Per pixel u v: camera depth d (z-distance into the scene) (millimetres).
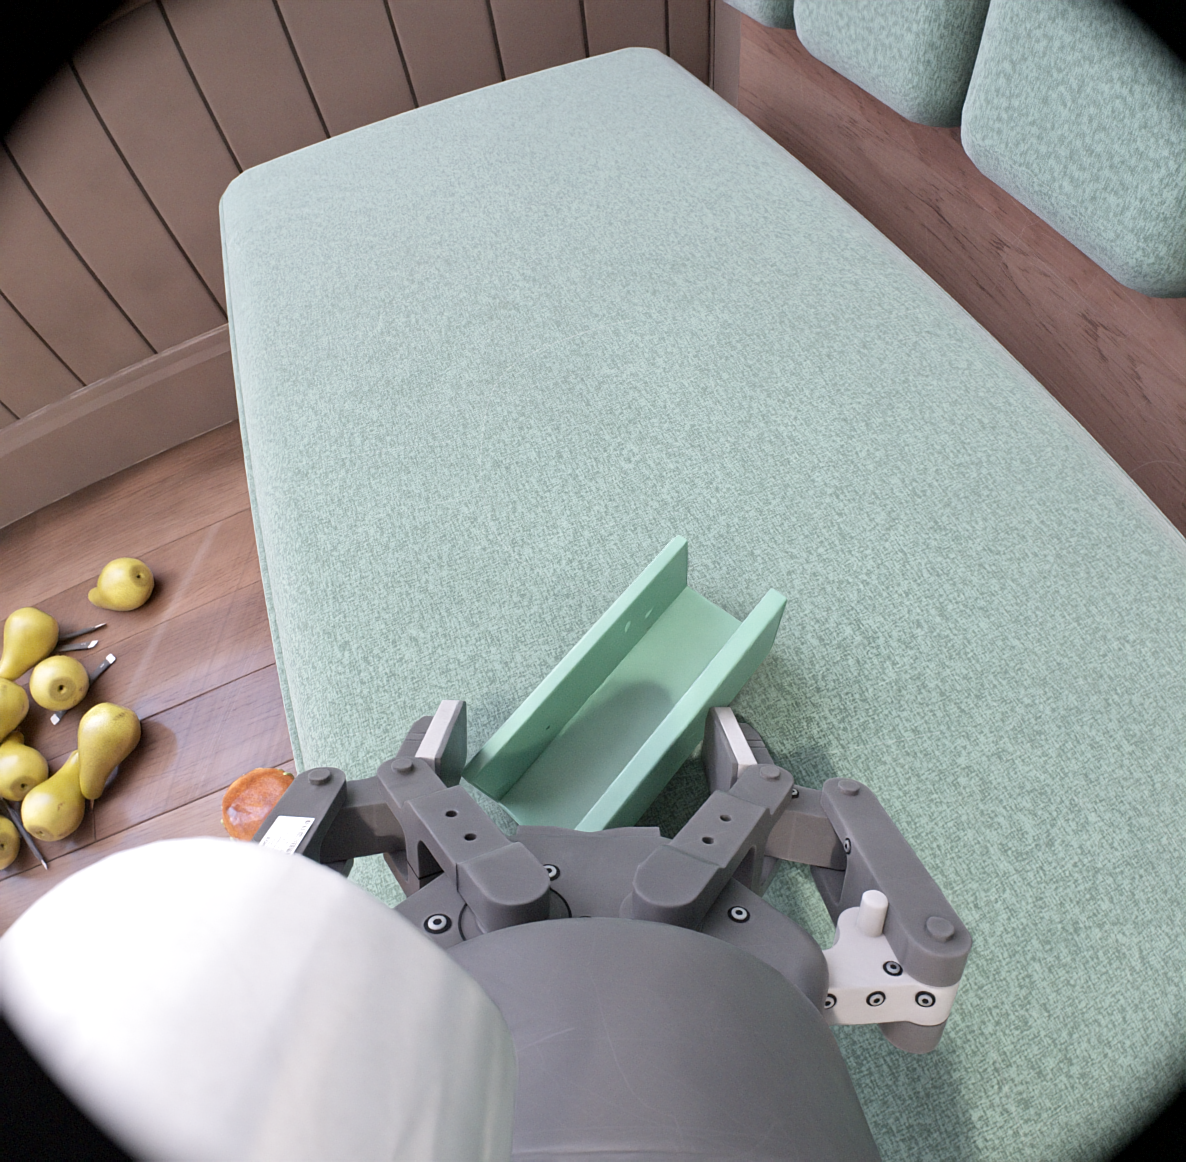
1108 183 246
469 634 256
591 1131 53
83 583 852
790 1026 73
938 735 223
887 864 130
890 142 443
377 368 332
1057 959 186
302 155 455
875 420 290
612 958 74
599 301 342
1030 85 258
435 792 140
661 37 786
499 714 239
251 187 440
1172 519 355
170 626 806
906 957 111
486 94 473
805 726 228
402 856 154
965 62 300
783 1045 69
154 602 826
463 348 334
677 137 418
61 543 890
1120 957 183
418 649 255
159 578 844
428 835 127
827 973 108
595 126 433
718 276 345
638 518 275
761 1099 60
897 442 284
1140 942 184
